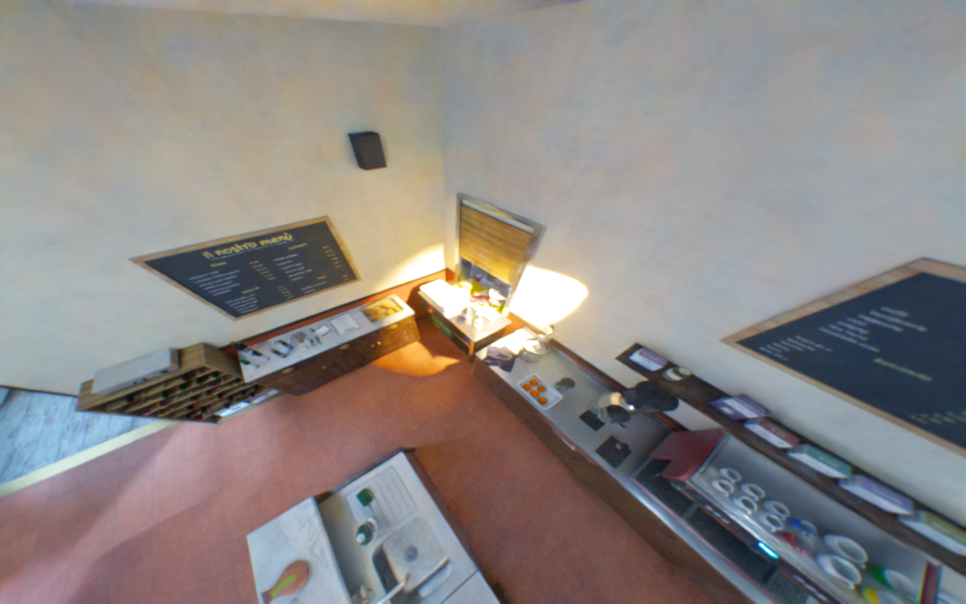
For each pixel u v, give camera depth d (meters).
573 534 1.932
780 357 1.000
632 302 1.371
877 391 0.850
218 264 1.586
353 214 1.815
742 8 0.637
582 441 1.692
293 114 1.236
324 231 1.788
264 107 1.166
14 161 0.936
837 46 0.577
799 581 1.011
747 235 0.874
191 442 2.441
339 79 1.225
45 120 0.905
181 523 2.000
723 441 1.312
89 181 1.066
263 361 2.166
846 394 0.911
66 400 2.769
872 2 0.525
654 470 1.474
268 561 1.166
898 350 0.764
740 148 0.772
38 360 1.486
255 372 2.087
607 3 0.803
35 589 1.749
